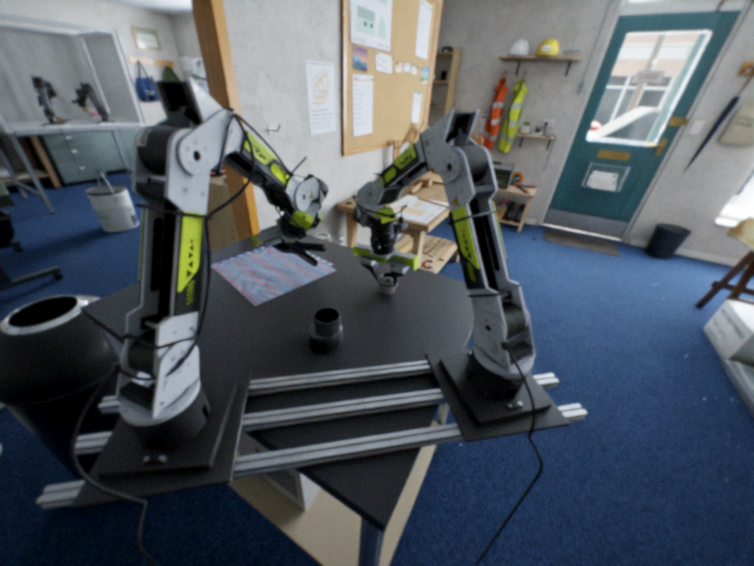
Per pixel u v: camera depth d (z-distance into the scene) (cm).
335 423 50.0
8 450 124.9
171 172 33.0
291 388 54.6
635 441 139.8
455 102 366.9
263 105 118.7
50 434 89.6
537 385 55.1
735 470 130.2
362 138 182.7
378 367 58.0
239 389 51.8
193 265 37.9
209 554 99.8
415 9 190.2
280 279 86.8
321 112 147.4
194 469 40.0
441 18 337.2
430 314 76.2
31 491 112.8
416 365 59.2
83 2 440.4
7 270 241.7
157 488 38.5
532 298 238.4
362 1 146.8
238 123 37.9
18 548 98.9
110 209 300.9
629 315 224.3
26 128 310.2
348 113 163.9
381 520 38.9
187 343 39.7
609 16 273.6
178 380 39.6
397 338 68.2
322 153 157.3
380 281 82.0
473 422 48.3
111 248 281.0
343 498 41.3
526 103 332.3
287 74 124.0
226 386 50.4
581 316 220.8
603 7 273.0
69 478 117.1
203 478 39.8
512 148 357.8
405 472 43.9
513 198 381.2
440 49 350.7
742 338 177.9
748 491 123.1
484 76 340.8
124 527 104.9
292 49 122.4
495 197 391.5
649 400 159.7
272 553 100.7
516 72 324.4
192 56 547.9
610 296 245.7
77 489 38.9
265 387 53.2
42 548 99.2
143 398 37.9
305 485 85.6
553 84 313.8
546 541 106.5
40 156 405.0
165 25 532.4
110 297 76.7
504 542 105.8
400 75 198.6
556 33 296.0
